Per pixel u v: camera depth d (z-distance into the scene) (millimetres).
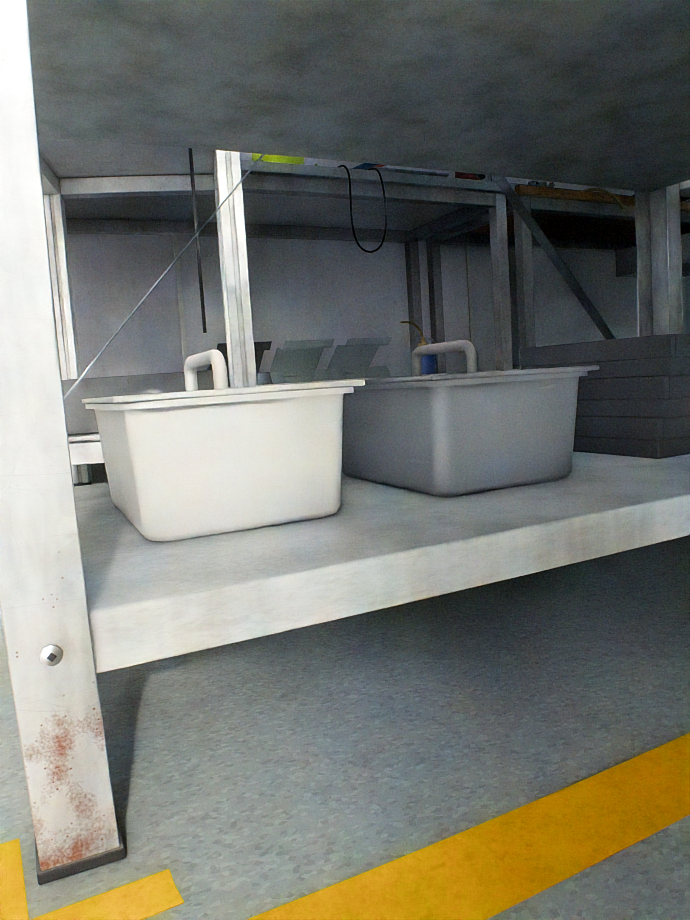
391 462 573
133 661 307
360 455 624
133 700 471
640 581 656
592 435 720
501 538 395
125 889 285
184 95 615
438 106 681
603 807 320
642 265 1083
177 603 314
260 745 402
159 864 302
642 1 493
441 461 510
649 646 503
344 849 305
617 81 639
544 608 602
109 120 658
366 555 363
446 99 664
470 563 387
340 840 312
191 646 318
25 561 280
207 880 290
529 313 2177
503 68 600
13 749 411
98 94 598
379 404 573
